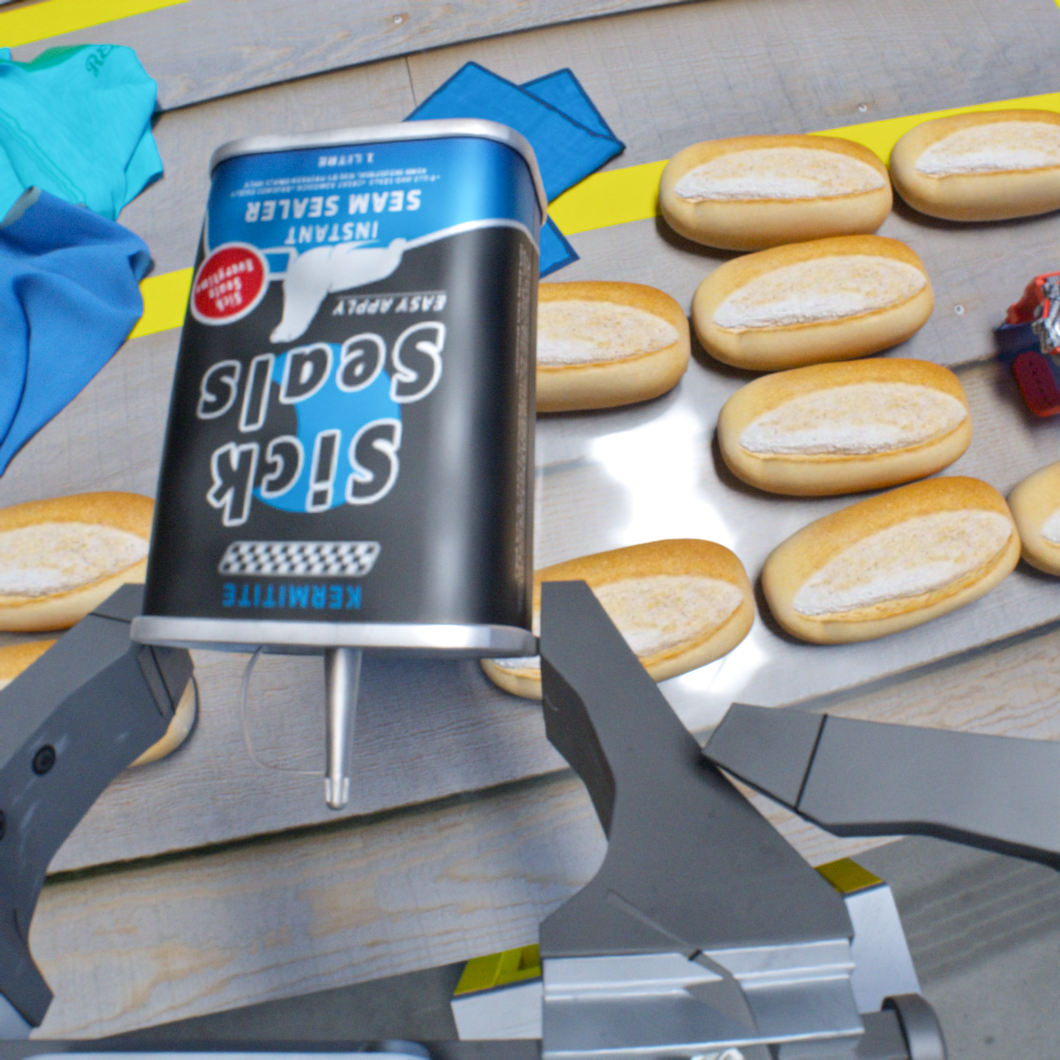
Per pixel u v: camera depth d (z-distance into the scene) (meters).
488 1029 0.612
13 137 0.459
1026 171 0.444
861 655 0.410
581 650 0.155
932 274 0.481
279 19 0.528
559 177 0.483
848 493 0.437
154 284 0.462
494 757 0.388
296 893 0.363
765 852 0.118
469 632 0.142
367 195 0.172
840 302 0.419
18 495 0.419
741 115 0.512
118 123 0.470
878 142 0.509
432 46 0.523
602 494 0.432
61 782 0.138
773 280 0.425
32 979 0.111
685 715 0.398
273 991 0.348
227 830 0.371
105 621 0.156
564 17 0.534
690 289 0.472
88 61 0.490
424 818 0.378
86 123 0.469
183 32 0.524
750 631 0.386
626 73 0.520
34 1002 0.111
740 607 0.377
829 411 0.401
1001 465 0.444
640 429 0.444
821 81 0.523
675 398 0.451
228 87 0.509
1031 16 0.552
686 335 0.427
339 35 0.524
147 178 0.475
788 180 0.440
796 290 0.421
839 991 0.102
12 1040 0.097
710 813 0.124
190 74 0.512
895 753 0.112
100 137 0.467
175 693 0.168
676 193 0.450
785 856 0.117
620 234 0.482
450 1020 1.000
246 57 0.517
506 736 0.392
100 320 0.436
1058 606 0.420
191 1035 0.976
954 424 0.406
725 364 0.458
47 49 0.492
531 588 0.172
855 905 0.653
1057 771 0.105
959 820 0.105
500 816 0.380
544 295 0.419
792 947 0.106
